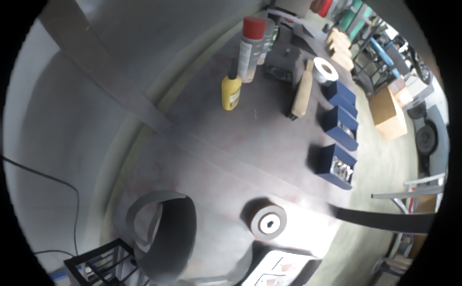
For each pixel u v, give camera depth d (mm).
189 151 373
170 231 153
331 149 317
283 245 286
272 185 346
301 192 337
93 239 318
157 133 389
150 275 100
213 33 724
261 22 219
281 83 453
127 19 215
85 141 284
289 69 481
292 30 552
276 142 384
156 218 290
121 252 243
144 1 210
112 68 131
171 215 180
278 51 519
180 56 598
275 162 366
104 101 320
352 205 472
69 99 171
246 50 308
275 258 269
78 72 167
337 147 316
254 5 931
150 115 284
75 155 244
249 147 379
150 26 319
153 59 447
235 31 874
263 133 392
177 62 607
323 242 274
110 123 388
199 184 346
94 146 334
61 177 175
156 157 366
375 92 631
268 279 236
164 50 472
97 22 128
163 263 112
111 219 445
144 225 298
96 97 278
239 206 329
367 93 757
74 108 201
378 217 125
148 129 604
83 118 251
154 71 495
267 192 340
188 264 123
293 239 291
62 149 180
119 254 242
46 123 100
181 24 447
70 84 156
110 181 471
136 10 216
